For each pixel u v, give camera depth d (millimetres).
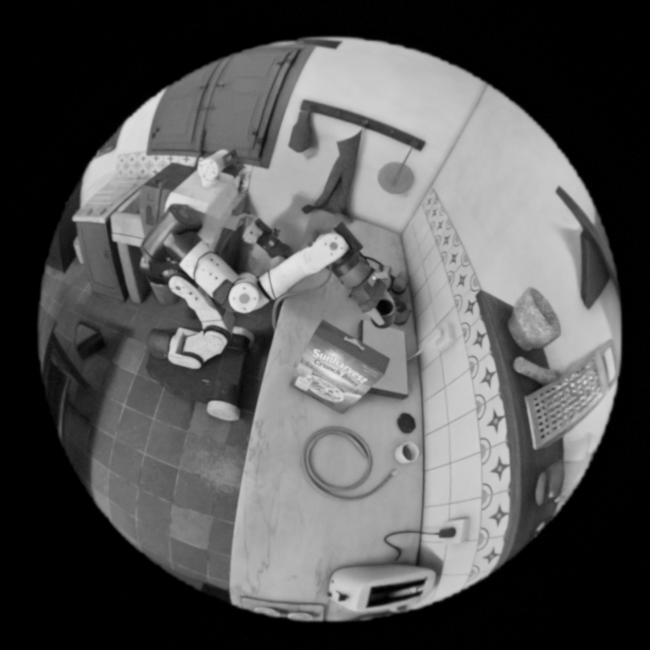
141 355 1594
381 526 691
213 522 1168
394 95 1001
